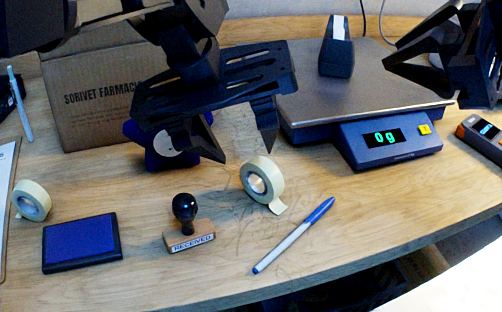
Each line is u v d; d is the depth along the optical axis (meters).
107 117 0.509
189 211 0.361
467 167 0.513
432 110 0.578
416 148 0.513
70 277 0.351
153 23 0.279
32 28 0.125
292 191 0.471
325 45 0.586
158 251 0.390
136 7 0.196
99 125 0.512
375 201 0.457
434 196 0.463
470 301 0.398
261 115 0.323
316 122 0.504
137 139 0.450
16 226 0.399
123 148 0.534
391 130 0.524
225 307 0.364
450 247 1.454
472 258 0.455
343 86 0.584
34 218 0.405
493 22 0.211
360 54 0.699
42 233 0.395
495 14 0.206
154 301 0.339
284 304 1.034
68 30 0.150
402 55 0.273
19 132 0.565
